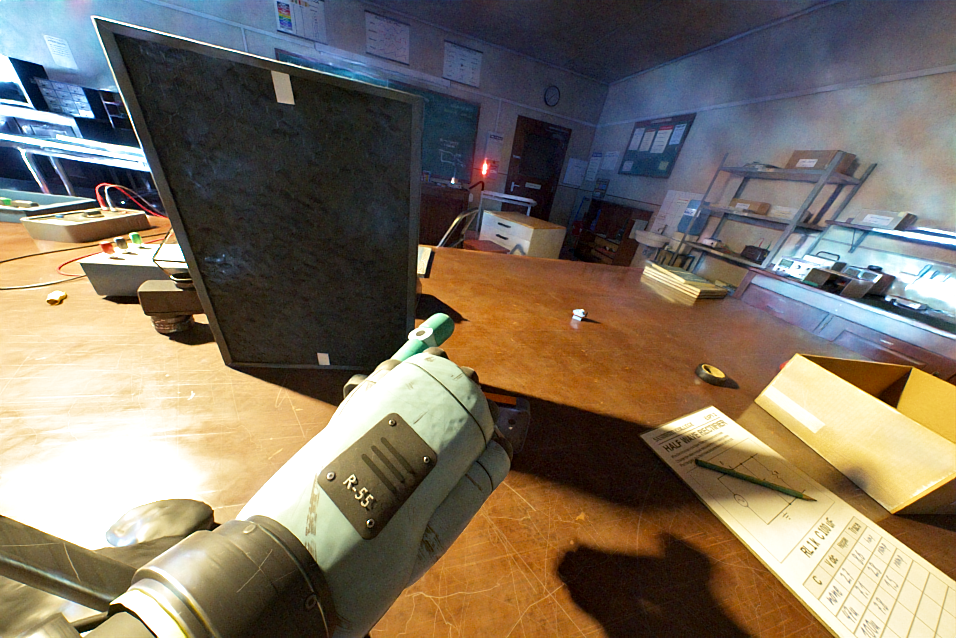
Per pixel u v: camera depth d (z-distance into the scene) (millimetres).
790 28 2603
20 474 239
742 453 404
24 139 1389
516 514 281
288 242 319
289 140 271
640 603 236
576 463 344
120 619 68
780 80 2662
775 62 2704
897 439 362
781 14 2603
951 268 1784
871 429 384
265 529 88
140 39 224
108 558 85
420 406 141
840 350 861
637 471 350
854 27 2218
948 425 473
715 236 3177
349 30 3936
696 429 432
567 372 509
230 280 329
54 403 297
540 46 4156
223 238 306
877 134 2089
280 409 339
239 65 240
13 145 1464
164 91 241
